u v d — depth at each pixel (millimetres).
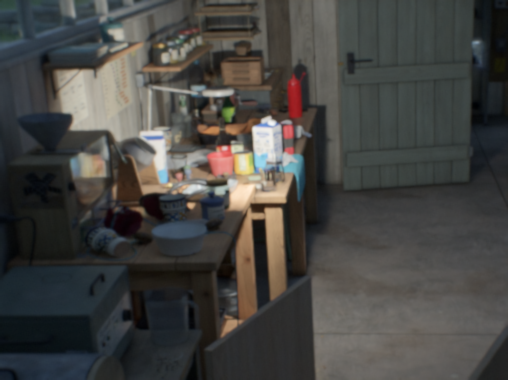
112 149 3470
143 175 3650
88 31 3864
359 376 3771
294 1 6182
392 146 6326
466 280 4743
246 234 3676
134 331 2880
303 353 2783
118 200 3268
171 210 3135
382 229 5576
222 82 5774
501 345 2297
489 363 2211
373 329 4201
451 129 6351
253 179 4007
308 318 2786
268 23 6242
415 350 3985
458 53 6182
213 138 4666
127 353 2733
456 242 5311
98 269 2704
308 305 2775
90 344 2418
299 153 4453
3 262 2916
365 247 5273
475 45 8562
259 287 4733
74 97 3587
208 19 6260
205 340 2960
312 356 2844
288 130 4363
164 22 5070
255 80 5621
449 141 6377
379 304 4475
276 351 2623
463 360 3884
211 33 5549
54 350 2430
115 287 2616
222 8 5495
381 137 6293
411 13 6047
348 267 4971
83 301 2473
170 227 2991
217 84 5643
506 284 4677
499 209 5895
